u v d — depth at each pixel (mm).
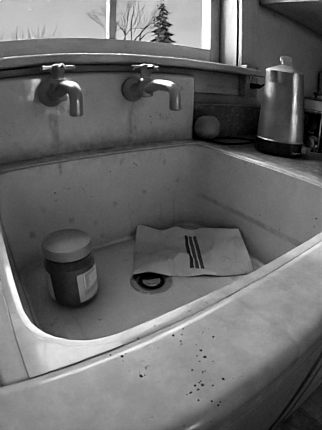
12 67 501
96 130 666
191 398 136
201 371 153
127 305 509
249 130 971
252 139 864
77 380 145
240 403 140
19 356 162
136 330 190
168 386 144
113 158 647
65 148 642
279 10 835
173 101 542
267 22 864
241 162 638
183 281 576
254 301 209
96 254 662
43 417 119
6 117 544
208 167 733
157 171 720
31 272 587
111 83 641
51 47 631
